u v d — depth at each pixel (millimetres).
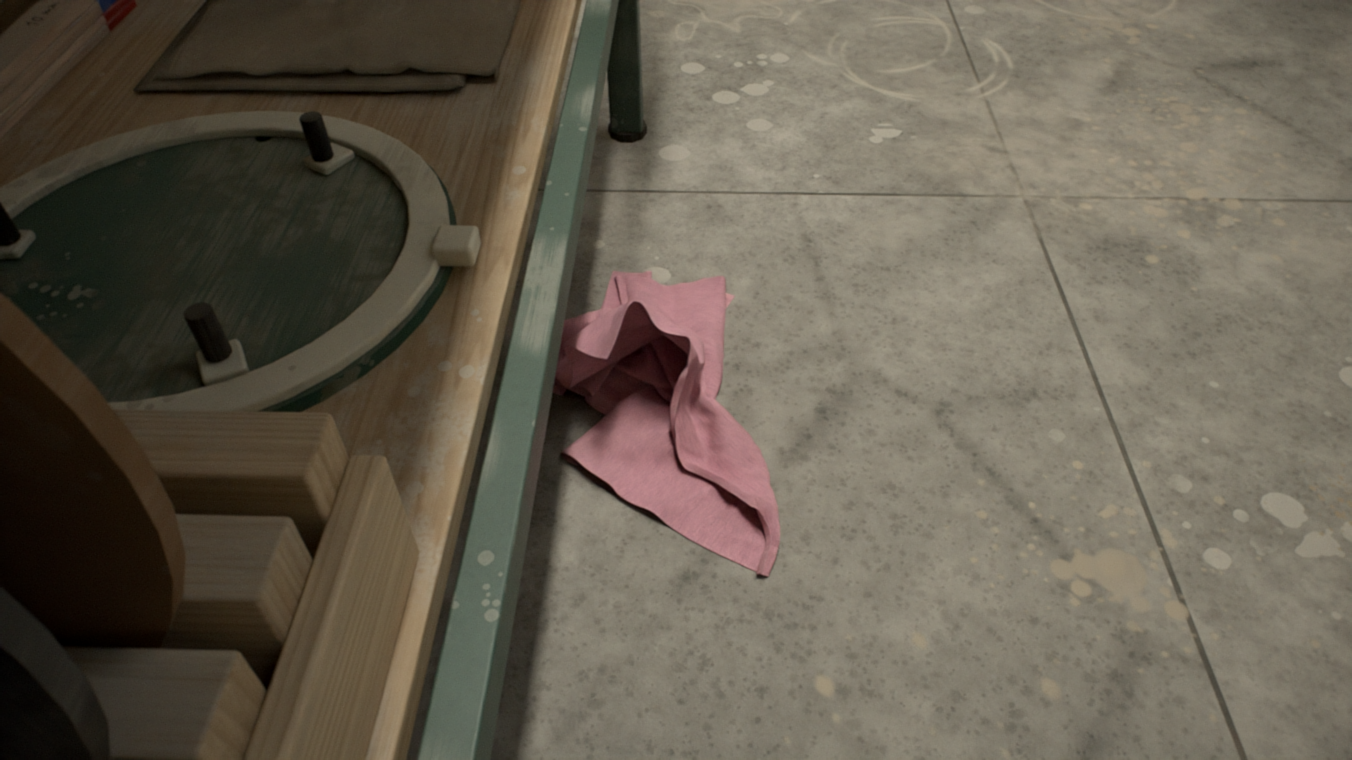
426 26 756
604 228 1062
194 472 334
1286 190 1112
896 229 1060
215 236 568
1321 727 658
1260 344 928
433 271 536
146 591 270
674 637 707
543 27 780
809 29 1405
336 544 342
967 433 848
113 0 785
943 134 1199
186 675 280
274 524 318
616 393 871
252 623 307
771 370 904
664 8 1455
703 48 1363
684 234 1054
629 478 807
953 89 1279
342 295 529
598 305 970
